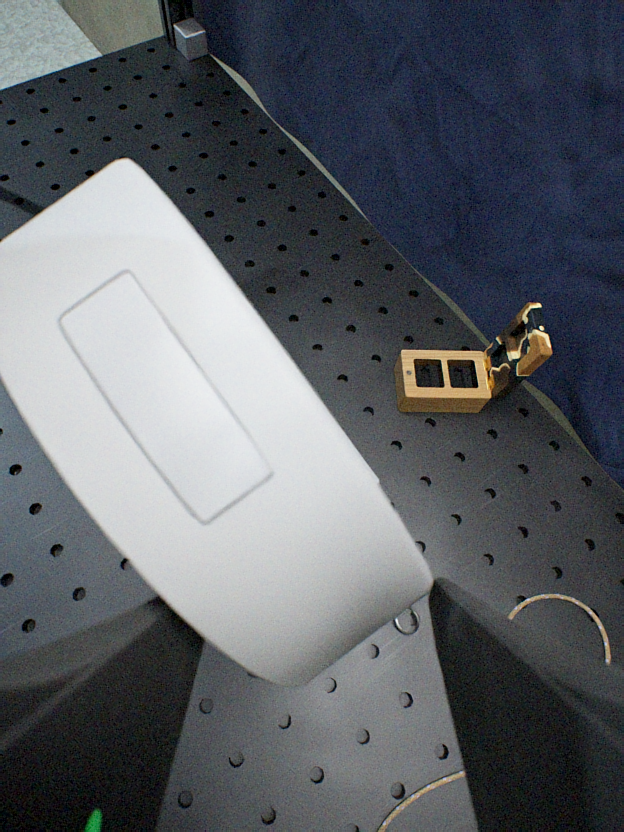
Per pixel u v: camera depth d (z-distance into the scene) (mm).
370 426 581
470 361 583
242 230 685
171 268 93
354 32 558
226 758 446
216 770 442
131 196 102
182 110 772
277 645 106
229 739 451
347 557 101
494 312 603
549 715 73
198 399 89
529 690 79
